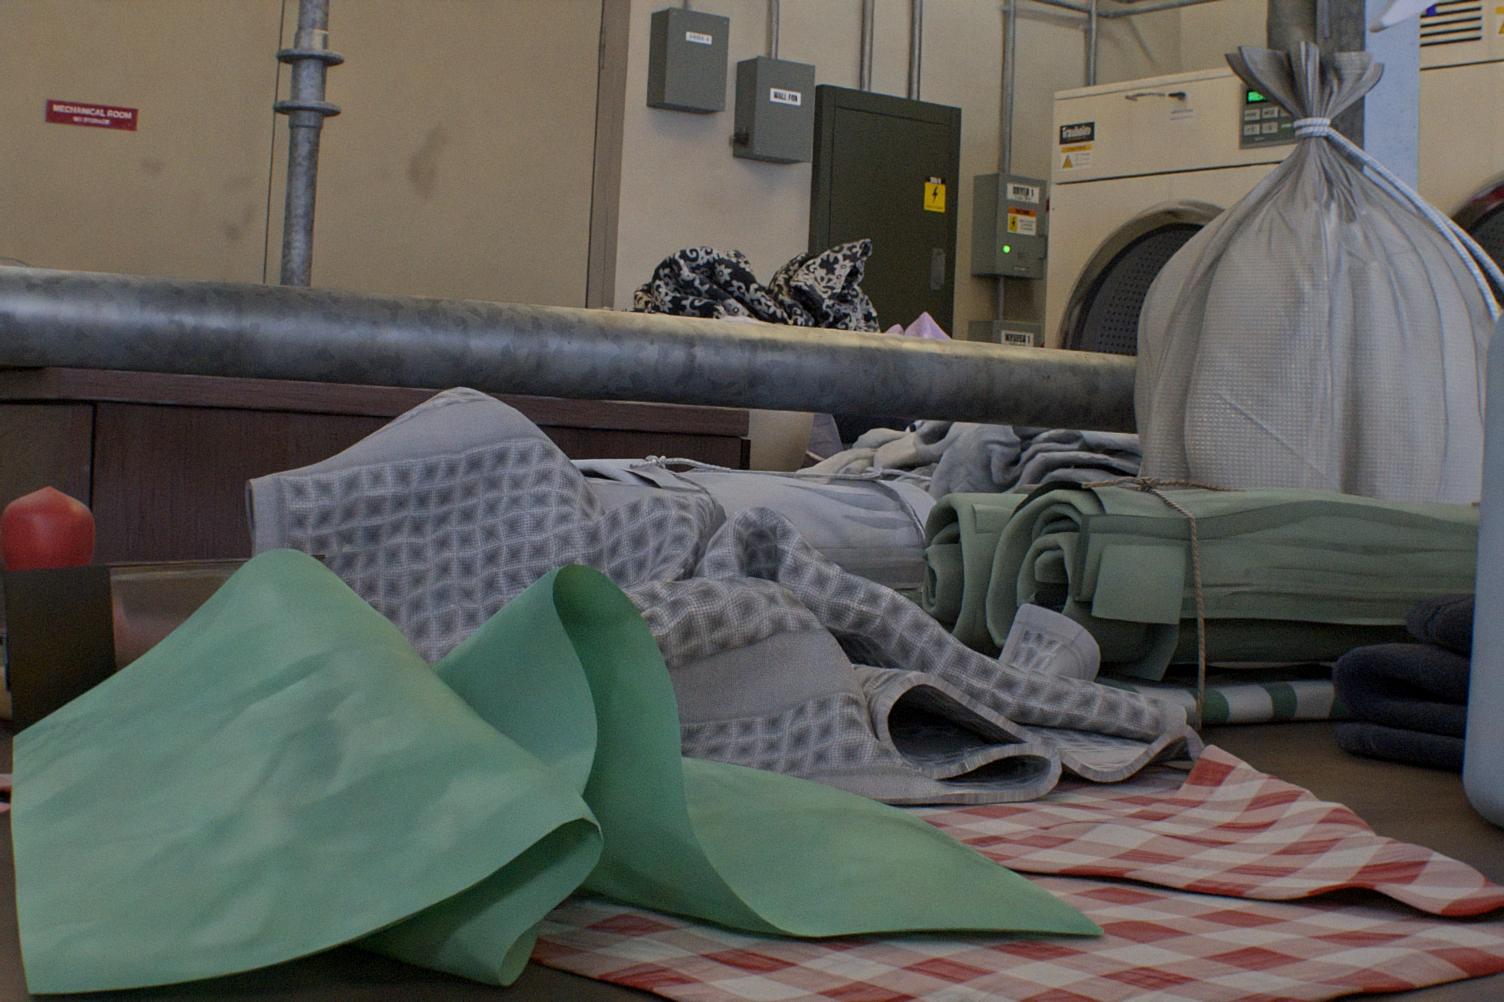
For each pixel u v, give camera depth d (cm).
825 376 130.7
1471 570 82.3
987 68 668.7
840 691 58.5
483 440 69.4
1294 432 111.9
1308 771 66.9
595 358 123.7
